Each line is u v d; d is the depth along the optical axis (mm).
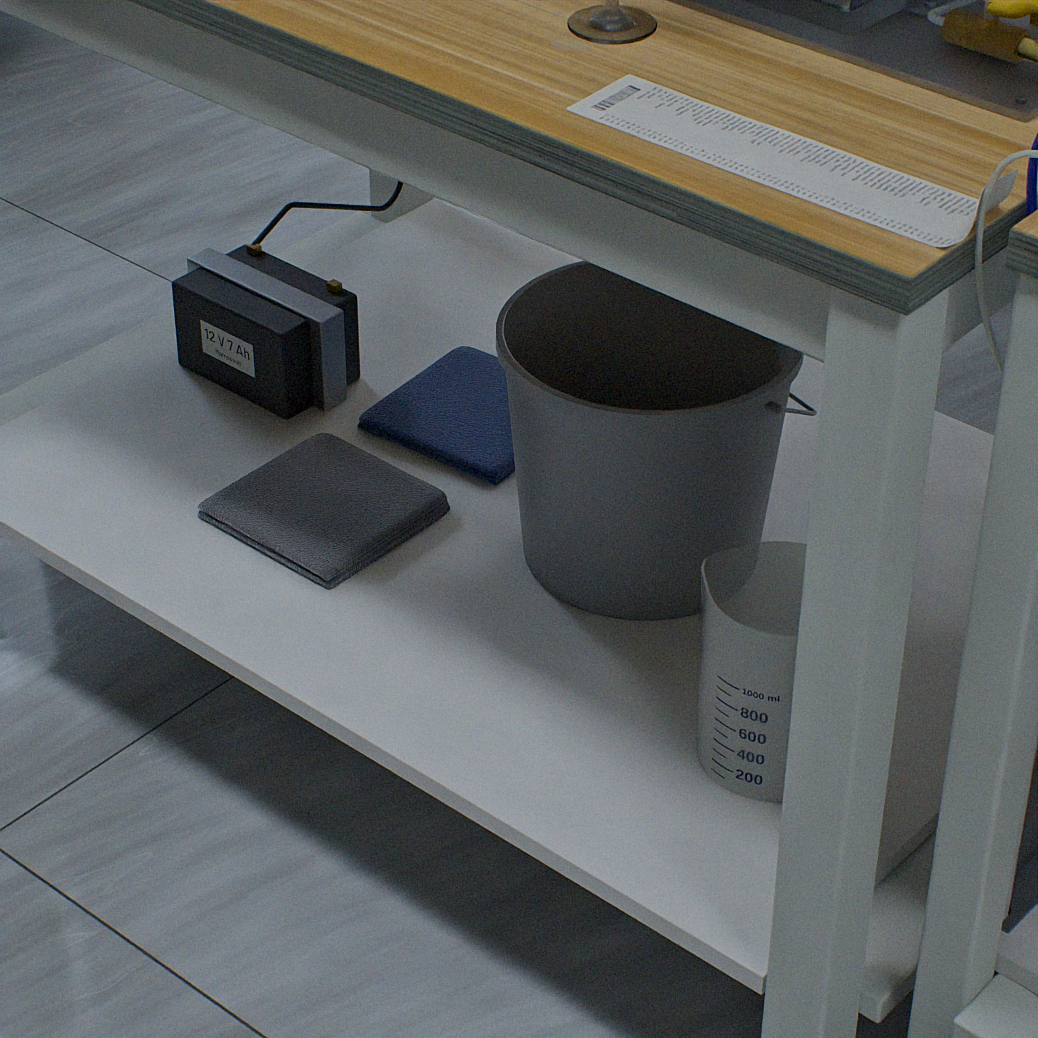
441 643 1959
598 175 1414
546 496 1945
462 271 2455
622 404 2103
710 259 1402
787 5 1566
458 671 1930
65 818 2079
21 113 3186
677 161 1400
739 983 1927
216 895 2004
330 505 2087
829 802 1534
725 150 1410
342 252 2485
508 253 2486
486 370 2268
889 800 1809
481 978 1929
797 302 1371
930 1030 1647
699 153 1407
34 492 2130
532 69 1499
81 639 2280
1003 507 1394
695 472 1887
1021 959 1623
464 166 1507
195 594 2010
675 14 1568
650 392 2098
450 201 1530
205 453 2182
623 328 2065
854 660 1460
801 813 1557
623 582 1958
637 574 1950
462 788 1817
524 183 1477
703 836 1776
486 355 2290
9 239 2909
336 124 1571
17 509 2108
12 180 3033
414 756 1846
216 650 1951
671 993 1918
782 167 1393
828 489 1411
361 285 2430
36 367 2674
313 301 2211
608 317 2057
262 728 2177
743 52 1522
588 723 1879
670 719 1884
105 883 2014
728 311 1411
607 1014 1899
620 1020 1894
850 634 1453
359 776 2125
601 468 1887
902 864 1779
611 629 1976
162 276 2840
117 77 3278
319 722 1896
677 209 1384
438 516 2097
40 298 2796
